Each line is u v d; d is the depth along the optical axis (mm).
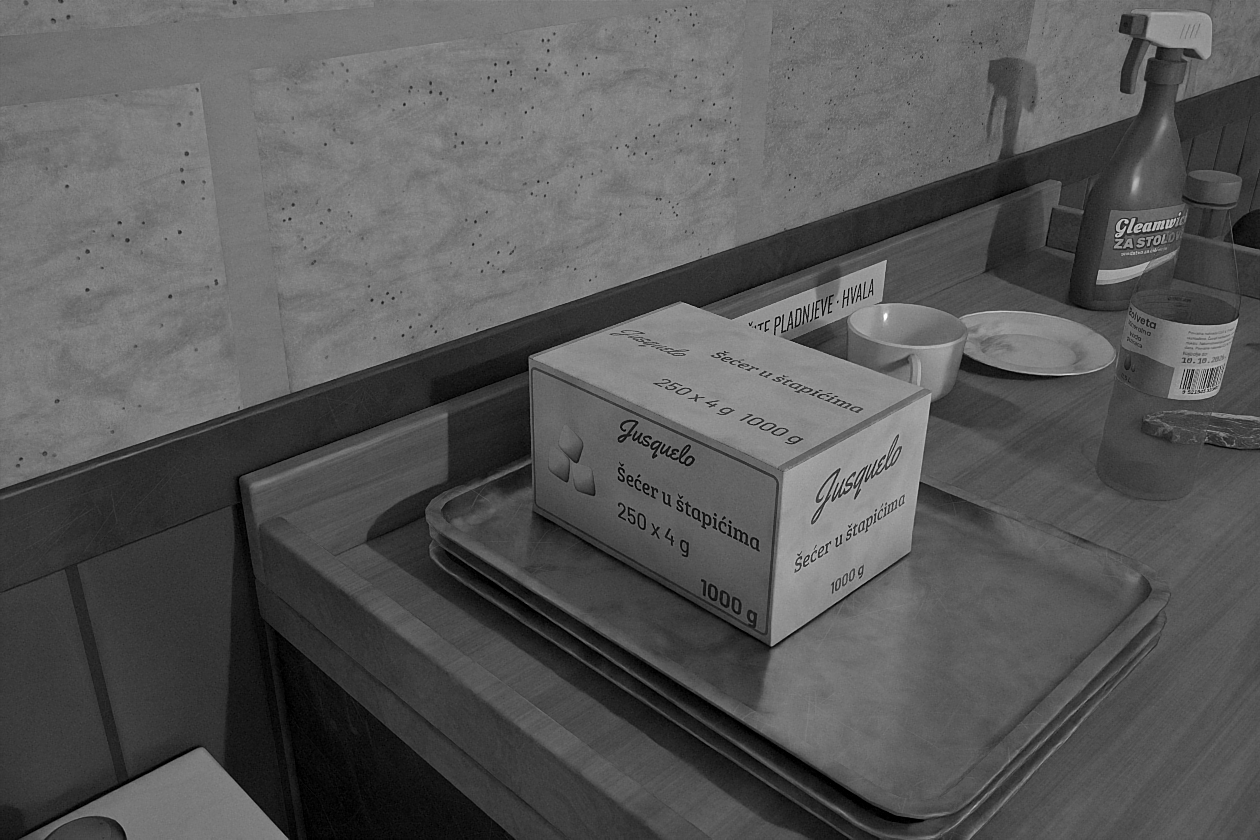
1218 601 690
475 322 777
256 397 682
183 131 597
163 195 601
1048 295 1146
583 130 789
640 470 635
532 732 521
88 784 684
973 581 660
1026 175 1236
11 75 536
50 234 568
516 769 537
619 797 486
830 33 943
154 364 627
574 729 588
